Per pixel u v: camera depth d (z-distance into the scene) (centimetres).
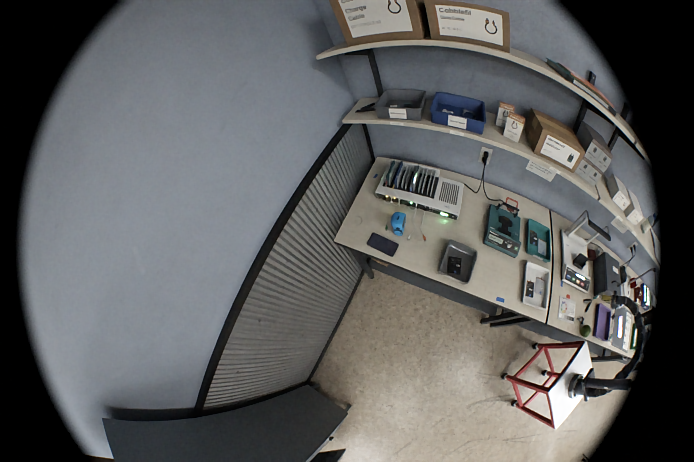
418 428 106.5
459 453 76.5
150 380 33.0
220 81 34.3
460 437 85.9
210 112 37.0
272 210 72.1
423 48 45.3
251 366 81.5
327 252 116.1
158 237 36.0
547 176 52.2
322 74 64.6
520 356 95.8
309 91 63.8
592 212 33.6
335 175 97.8
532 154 38.0
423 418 109.8
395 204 103.1
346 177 108.4
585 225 42.9
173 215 38.8
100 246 19.4
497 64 31.5
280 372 108.3
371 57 59.2
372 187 113.7
